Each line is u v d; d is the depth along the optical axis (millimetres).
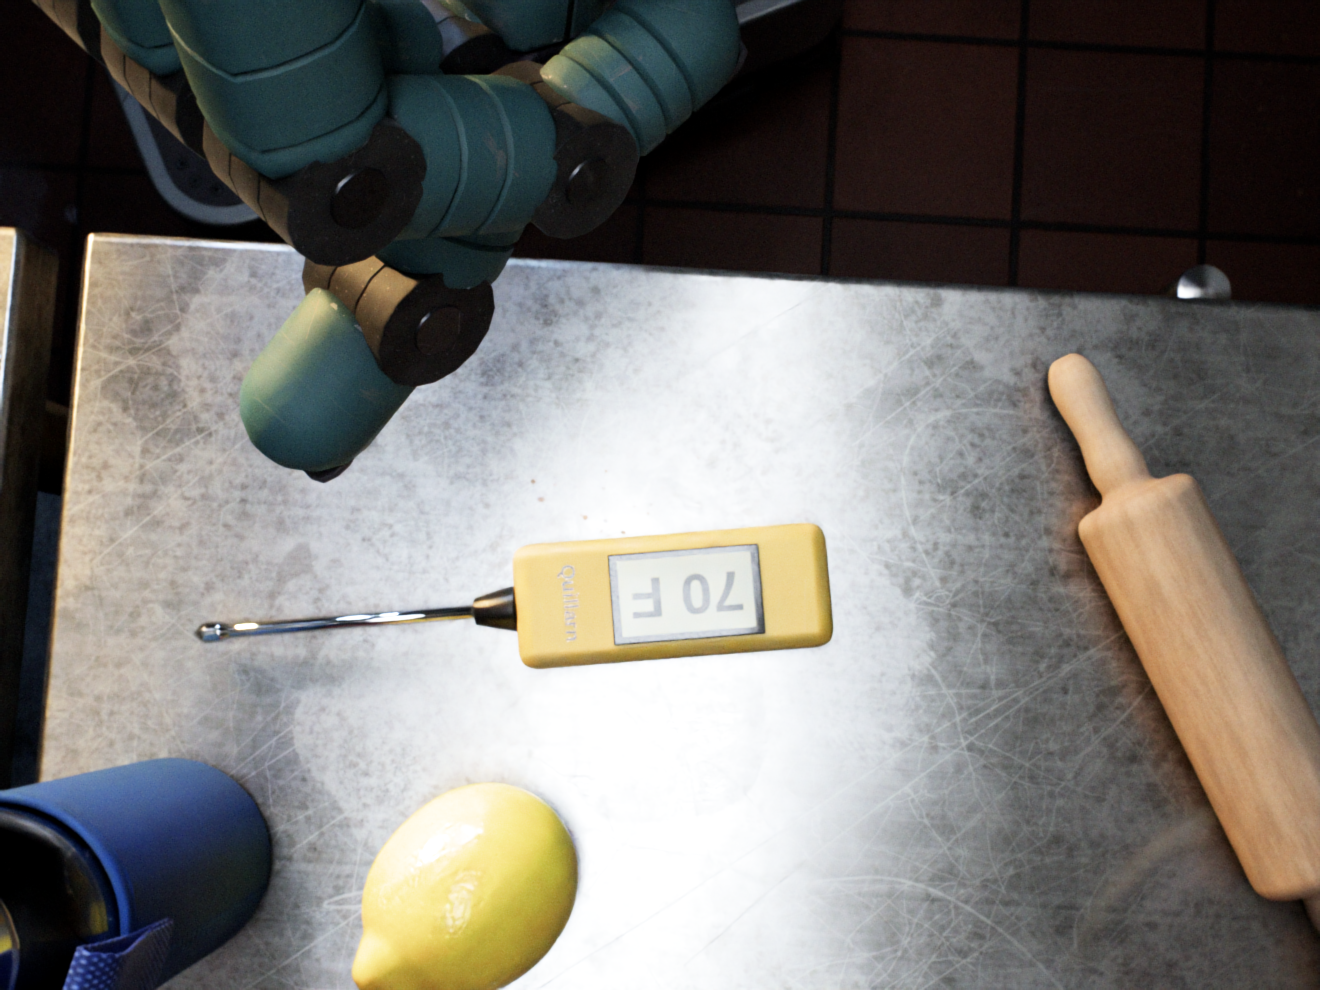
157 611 614
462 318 399
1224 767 573
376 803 608
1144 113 1549
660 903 604
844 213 1542
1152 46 1554
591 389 620
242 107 284
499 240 391
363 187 306
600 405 620
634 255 1539
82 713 611
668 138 1487
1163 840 605
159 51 311
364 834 607
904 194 1543
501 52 363
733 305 623
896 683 611
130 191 1545
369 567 615
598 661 595
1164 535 573
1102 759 608
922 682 611
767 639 594
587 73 343
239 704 611
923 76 1552
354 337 391
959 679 611
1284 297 1534
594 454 618
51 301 656
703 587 594
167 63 313
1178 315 622
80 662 612
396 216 316
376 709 610
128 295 623
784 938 603
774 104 1550
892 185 1544
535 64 352
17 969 406
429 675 611
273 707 611
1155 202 1542
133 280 624
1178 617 572
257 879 584
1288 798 565
